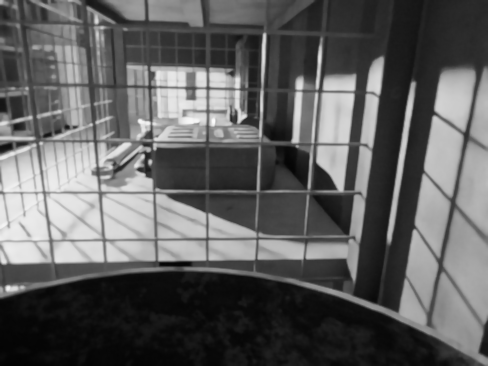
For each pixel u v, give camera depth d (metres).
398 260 0.362
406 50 0.322
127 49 1.274
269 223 0.507
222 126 0.834
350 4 0.489
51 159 2.880
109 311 0.258
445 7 0.291
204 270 0.261
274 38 1.073
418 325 0.207
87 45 0.315
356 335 0.233
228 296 0.263
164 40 1.275
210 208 0.560
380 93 0.332
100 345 0.263
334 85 0.551
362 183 0.367
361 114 0.476
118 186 0.659
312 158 0.359
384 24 0.322
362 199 0.367
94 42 4.834
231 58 1.310
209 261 0.401
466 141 0.266
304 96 0.747
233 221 0.511
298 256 0.414
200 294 0.265
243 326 0.268
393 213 0.443
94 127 0.334
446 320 0.288
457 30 0.277
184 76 2.994
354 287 0.389
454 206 0.279
